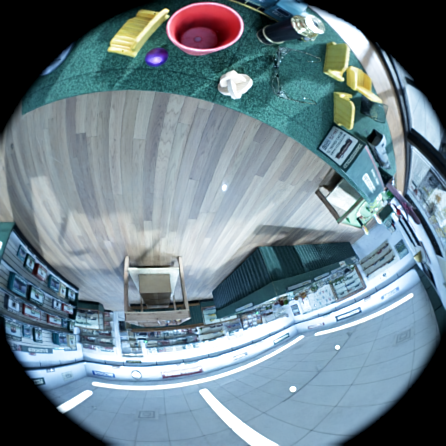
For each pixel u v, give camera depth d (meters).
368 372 0.874
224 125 0.749
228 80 0.171
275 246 2.303
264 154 0.980
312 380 1.790
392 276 2.968
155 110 0.564
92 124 0.458
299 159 1.064
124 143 0.651
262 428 0.775
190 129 0.723
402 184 0.733
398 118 0.193
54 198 0.652
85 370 2.168
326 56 0.110
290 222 1.887
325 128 0.312
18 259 0.539
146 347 4.213
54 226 0.835
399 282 2.608
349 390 0.791
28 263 0.691
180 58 0.134
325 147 0.345
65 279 1.640
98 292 2.483
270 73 0.184
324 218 2.075
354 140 0.249
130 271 1.573
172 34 0.061
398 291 2.558
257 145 0.908
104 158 0.665
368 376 0.777
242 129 0.791
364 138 0.334
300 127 0.311
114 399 1.333
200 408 1.691
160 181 0.963
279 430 0.617
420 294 1.262
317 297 6.283
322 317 5.765
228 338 5.750
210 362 4.763
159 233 1.423
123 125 0.560
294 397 1.438
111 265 1.683
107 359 3.113
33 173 0.382
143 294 1.606
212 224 1.522
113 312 4.529
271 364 3.860
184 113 0.631
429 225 0.603
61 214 0.794
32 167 0.346
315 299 6.372
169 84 0.177
